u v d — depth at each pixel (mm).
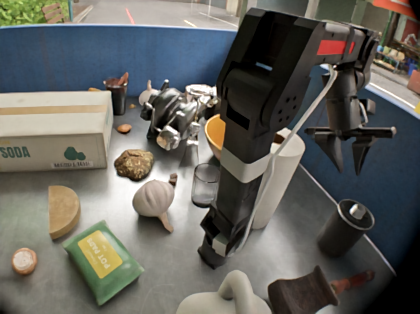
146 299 376
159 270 423
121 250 411
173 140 678
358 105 380
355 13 11752
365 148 390
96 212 520
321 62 262
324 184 639
